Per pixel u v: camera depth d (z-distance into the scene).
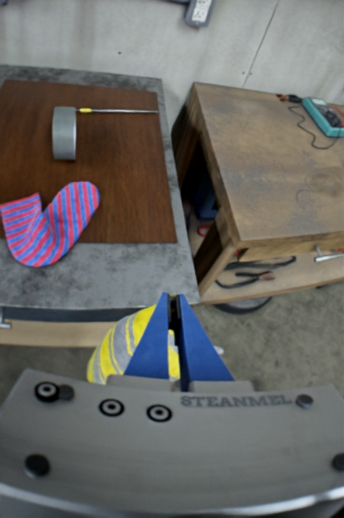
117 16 0.729
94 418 0.059
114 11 0.718
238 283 0.968
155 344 0.123
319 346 1.248
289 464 0.051
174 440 0.057
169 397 0.075
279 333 1.262
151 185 0.579
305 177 0.740
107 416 0.061
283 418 0.069
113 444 0.052
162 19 0.766
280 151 0.789
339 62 0.992
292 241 0.610
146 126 0.702
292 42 0.901
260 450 0.056
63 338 0.821
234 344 1.174
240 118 0.847
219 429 0.064
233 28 0.829
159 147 0.663
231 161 0.703
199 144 1.130
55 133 0.484
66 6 0.673
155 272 0.453
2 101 0.613
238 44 0.870
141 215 0.522
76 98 0.701
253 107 0.913
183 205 1.150
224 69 0.923
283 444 0.058
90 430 0.054
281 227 0.598
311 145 0.856
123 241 0.474
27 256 0.390
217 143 0.736
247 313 1.263
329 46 0.937
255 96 0.969
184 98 0.968
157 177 0.599
